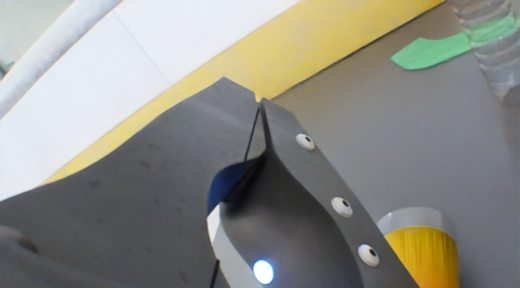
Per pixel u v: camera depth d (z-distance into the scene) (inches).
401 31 31.56
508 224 12.94
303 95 33.50
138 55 41.09
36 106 45.85
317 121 28.38
